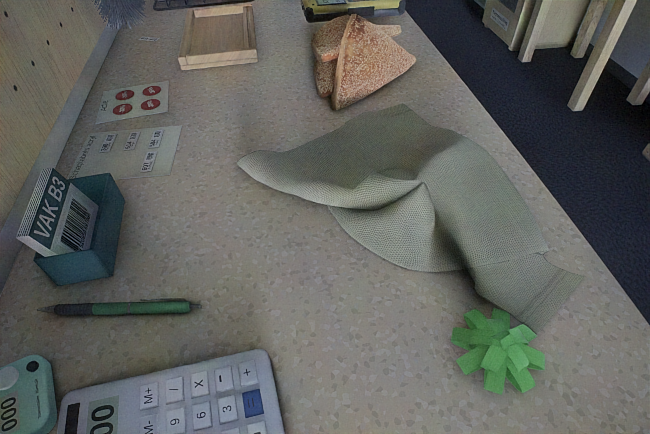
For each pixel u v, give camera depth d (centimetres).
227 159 46.1
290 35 68.3
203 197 42.0
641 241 149.3
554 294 32.9
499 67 241.7
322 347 30.6
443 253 36.0
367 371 29.3
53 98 42.6
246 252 37.0
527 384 27.2
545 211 39.6
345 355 30.2
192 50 63.6
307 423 27.0
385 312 32.5
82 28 51.6
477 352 28.6
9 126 34.6
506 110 210.0
